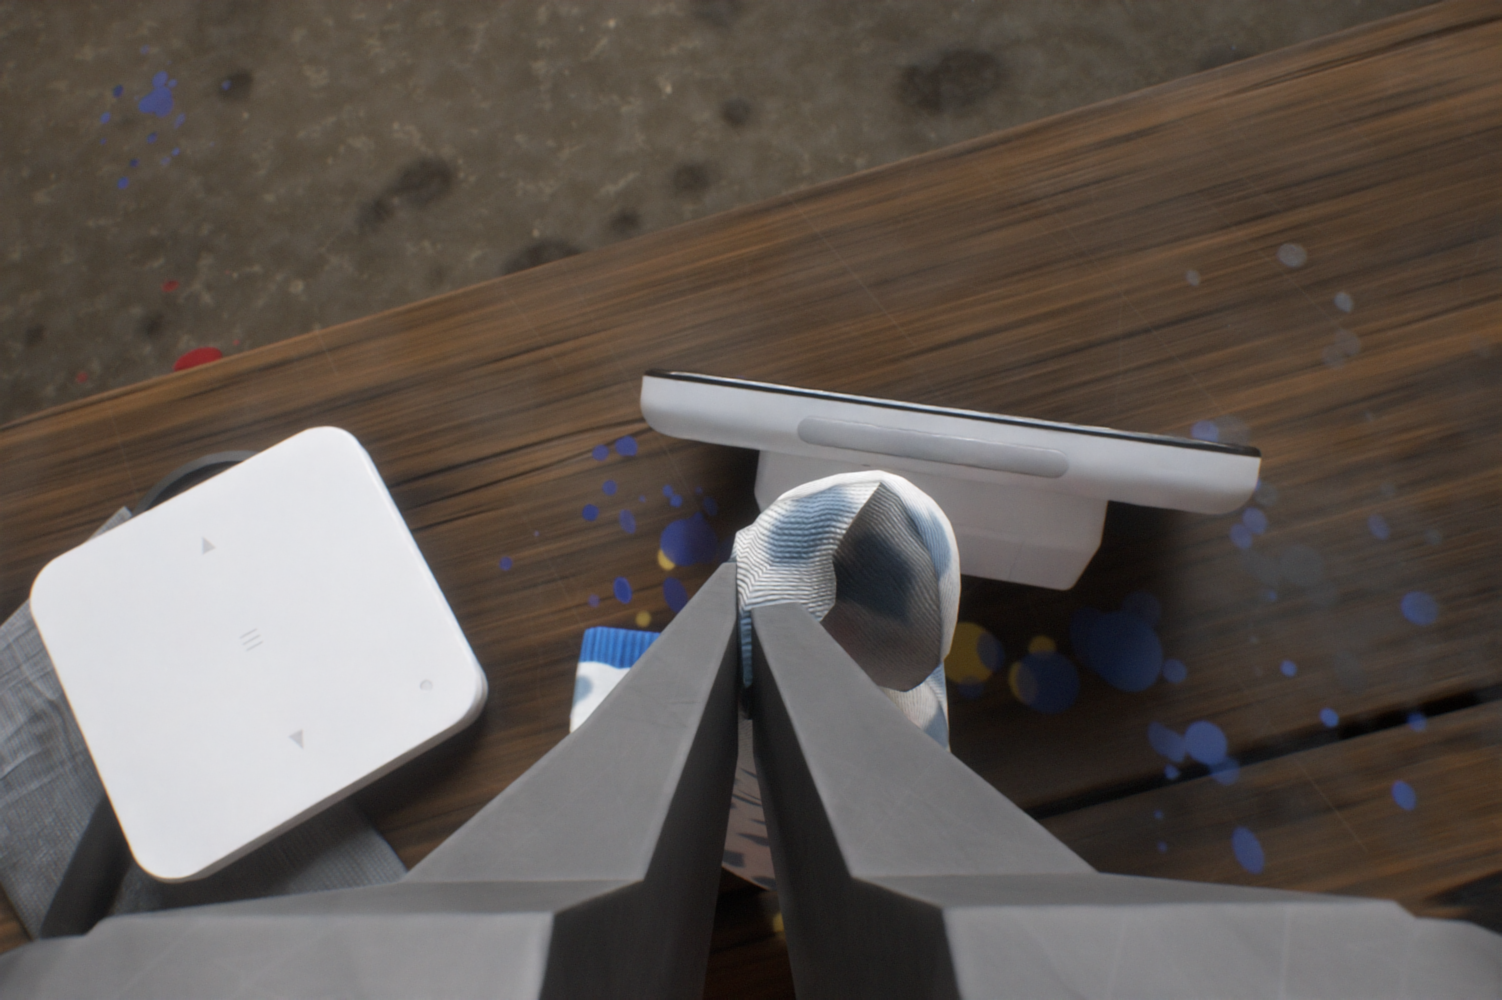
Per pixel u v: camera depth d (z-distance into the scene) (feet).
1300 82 1.189
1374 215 1.126
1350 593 1.006
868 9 4.800
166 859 0.976
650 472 1.144
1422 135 1.148
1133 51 4.540
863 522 0.367
